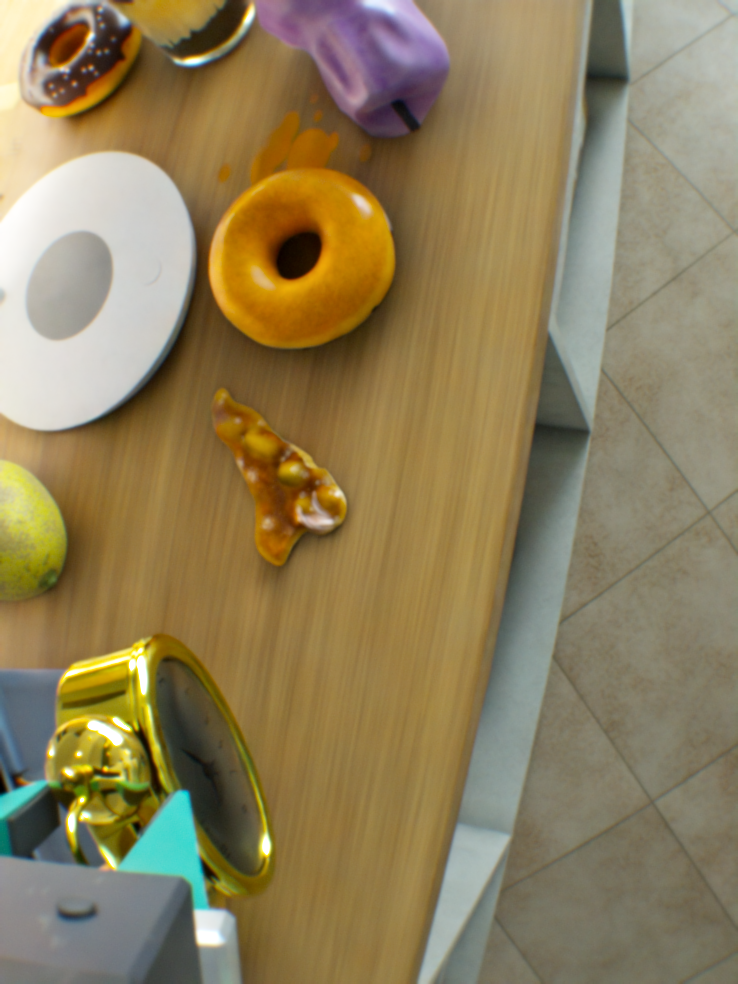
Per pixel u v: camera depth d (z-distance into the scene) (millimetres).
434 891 412
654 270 1274
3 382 506
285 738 438
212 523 464
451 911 864
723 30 1263
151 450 482
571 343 1200
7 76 570
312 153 468
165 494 476
